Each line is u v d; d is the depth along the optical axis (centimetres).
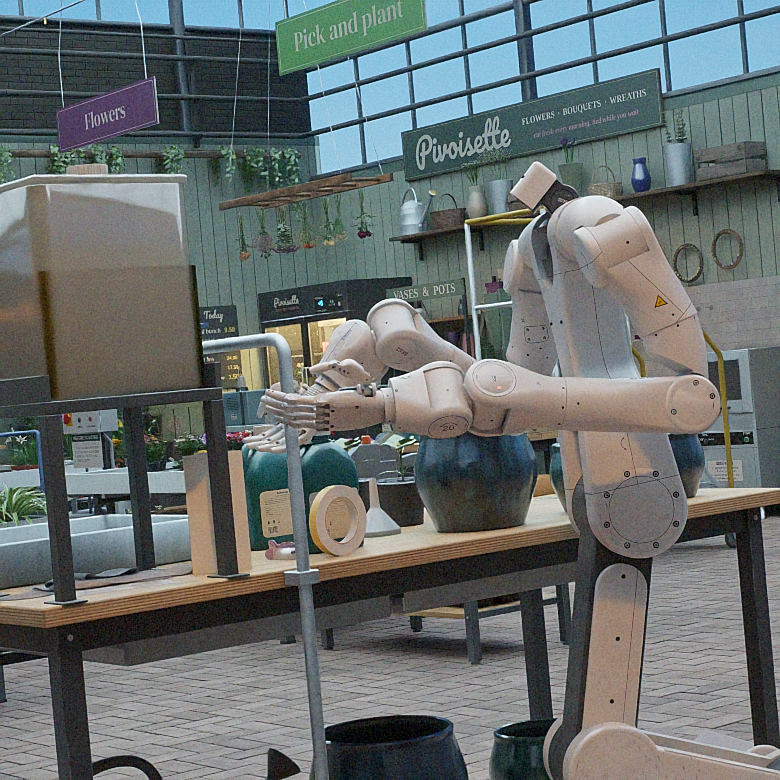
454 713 638.8
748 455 1249.2
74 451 1033.1
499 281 1490.7
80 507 1041.9
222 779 563.8
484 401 273.9
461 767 367.7
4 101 1537.3
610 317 300.3
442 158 1561.2
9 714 718.9
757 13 1279.0
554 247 296.0
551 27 1435.9
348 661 778.5
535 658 436.3
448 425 275.0
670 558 1059.0
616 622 299.8
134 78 1615.1
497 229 1519.4
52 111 1564.3
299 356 1672.4
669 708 612.9
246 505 311.3
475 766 550.5
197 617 300.8
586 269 283.0
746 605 384.8
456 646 793.2
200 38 1633.4
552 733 311.7
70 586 283.3
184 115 1633.7
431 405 274.2
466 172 1544.0
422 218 1563.0
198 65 1656.4
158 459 971.0
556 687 671.5
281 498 347.5
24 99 1548.7
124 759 338.4
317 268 1714.3
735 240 1325.5
